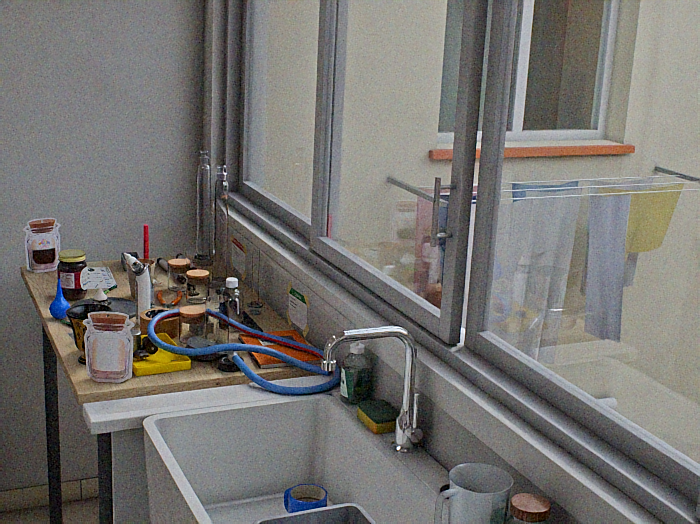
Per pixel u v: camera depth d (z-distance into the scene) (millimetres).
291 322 2693
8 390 3297
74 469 3465
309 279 2555
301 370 2418
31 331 3276
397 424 2017
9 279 3202
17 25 3009
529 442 1700
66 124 3145
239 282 3034
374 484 2042
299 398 2245
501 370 1922
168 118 3270
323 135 2560
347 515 1571
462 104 1917
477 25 1865
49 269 3043
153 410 2147
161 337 2531
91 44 3111
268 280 2837
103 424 2091
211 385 2333
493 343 1941
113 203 3272
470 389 1904
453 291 2002
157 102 3242
